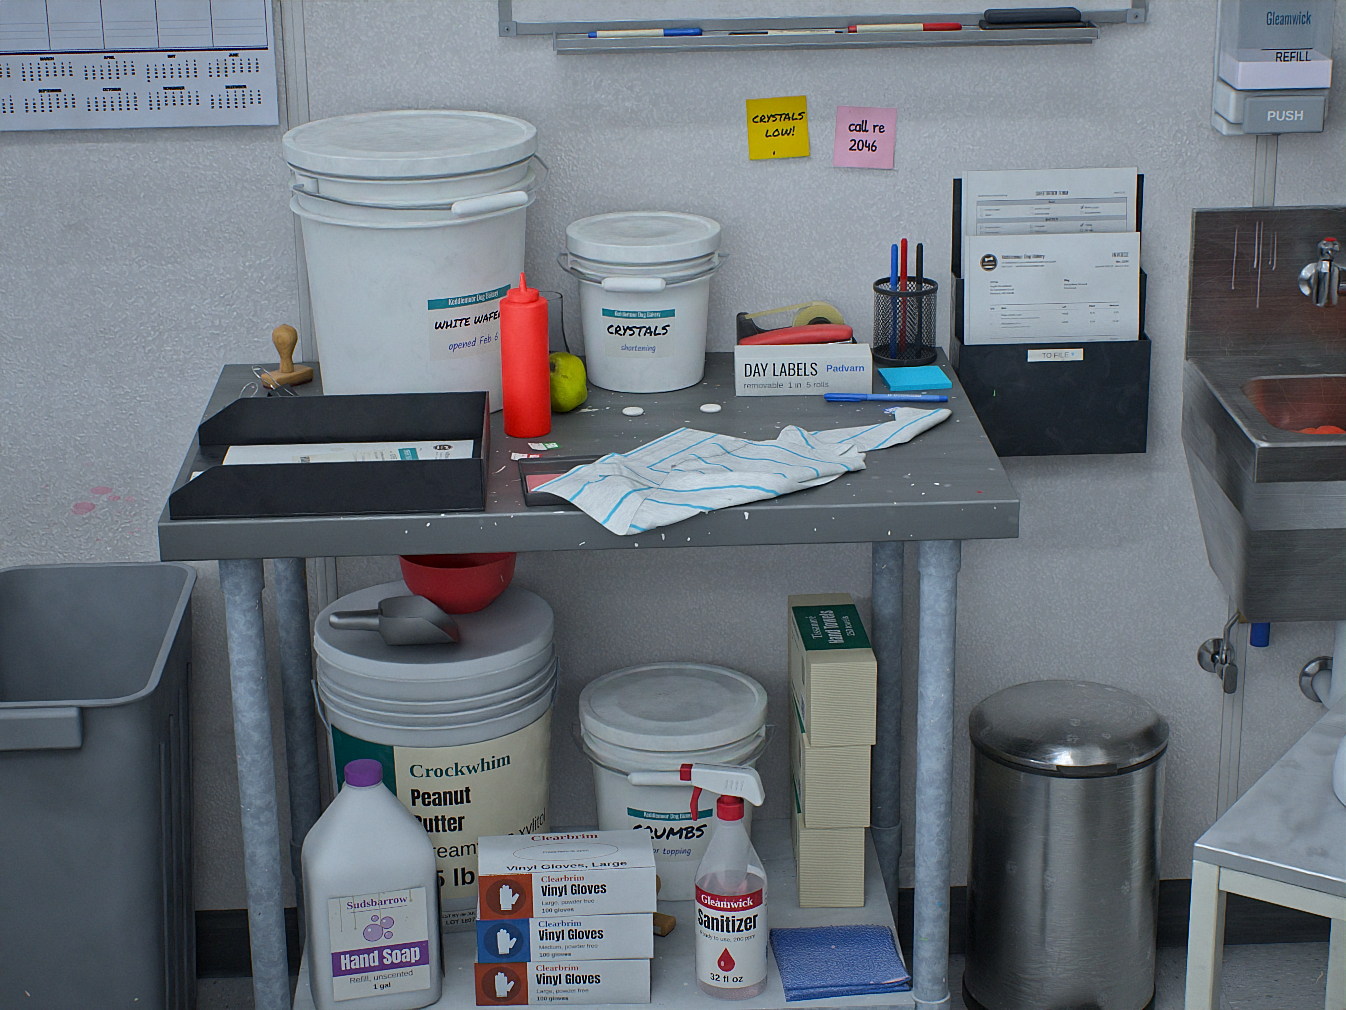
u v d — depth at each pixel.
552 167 3.343
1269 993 3.609
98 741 3.044
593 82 3.309
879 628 3.447
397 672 3.150
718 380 3.286
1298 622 3.589
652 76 3.310
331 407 3.044
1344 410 3.381
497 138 3.106
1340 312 3.432
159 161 3.320
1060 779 3.361
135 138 3.309
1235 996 3.603
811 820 3.285
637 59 3.302
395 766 3.200
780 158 3.351
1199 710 3.626
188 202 3.339
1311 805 2.360
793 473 2.884
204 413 3.186
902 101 3.333
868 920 3.298
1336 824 2.324
